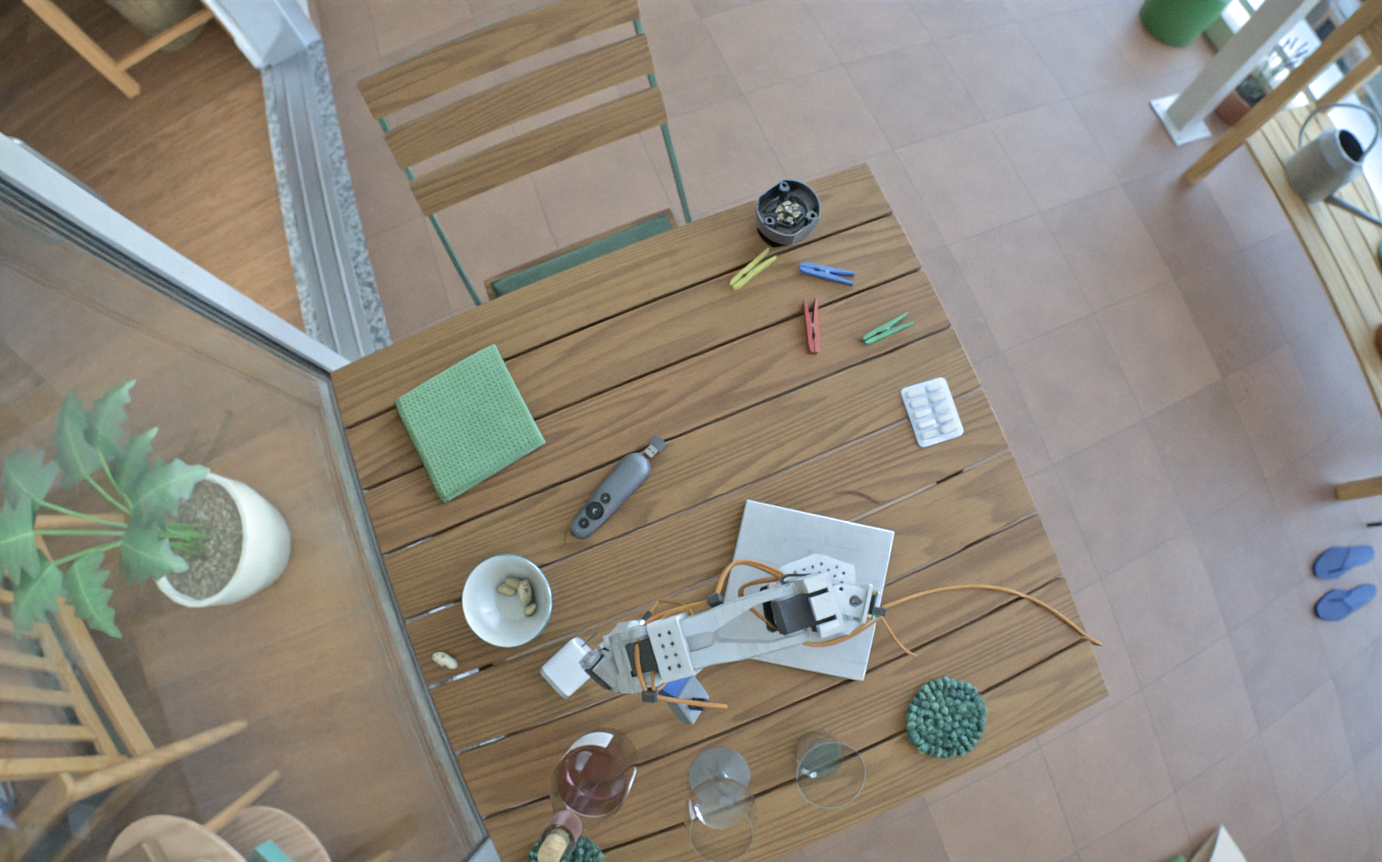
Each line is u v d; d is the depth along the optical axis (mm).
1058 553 1595
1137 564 1587
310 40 1878
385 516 881
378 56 1868
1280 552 1586
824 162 1782
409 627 855
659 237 949
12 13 2013
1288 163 1493
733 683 843
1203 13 1689
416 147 978
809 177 1773
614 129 1071
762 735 831
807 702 838
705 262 941
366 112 1829
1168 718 1515
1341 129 1326
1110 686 1534
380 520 880
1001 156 1789
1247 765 1483
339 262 1737
